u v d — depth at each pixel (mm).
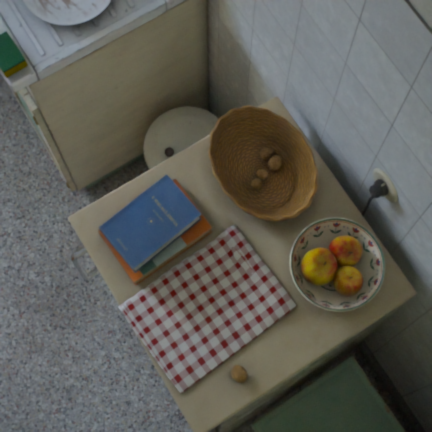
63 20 1904
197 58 2289
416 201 1539
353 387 2035
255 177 1770
